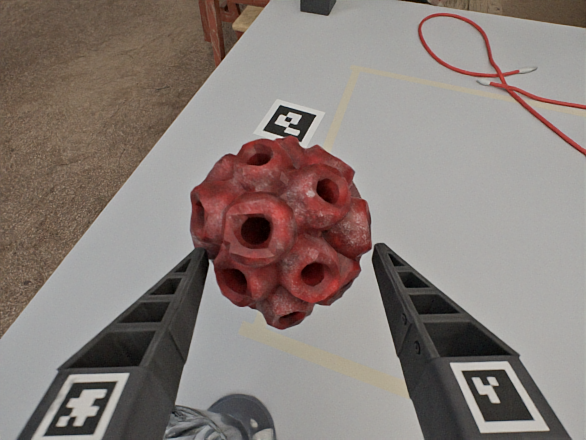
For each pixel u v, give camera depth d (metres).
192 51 1.926
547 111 0.489
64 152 1.485
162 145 0.458
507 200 0.400
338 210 0.122
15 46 1.975
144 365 0.090
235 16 1.760
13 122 1.598
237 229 0.113
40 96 1.707
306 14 0.656
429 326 0.105
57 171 1.423
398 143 0.456
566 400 0.283
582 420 0.275
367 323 0.321
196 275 0.132
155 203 0.403
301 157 0.148
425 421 0.096
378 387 0.290
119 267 0.357
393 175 0.424
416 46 0.588
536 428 0.075
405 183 0.416
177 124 0.482
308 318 0.324
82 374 0.088
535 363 0.300
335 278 0.128
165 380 0.101
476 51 0.578
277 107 0.500
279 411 0.281
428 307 0.121
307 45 0.594
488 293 0.336
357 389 0.290
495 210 0.392
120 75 1.803
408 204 0.399
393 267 0.130
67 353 0.309
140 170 0.433
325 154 0.144
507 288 0.339
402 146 0.452
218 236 0.127
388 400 0.285
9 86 1.759
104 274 0.352
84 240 0.376
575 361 0.300
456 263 0.355
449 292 0.337
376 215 0.390
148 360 0.091
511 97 0.507
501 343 0.094
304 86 0.528
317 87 0.526
